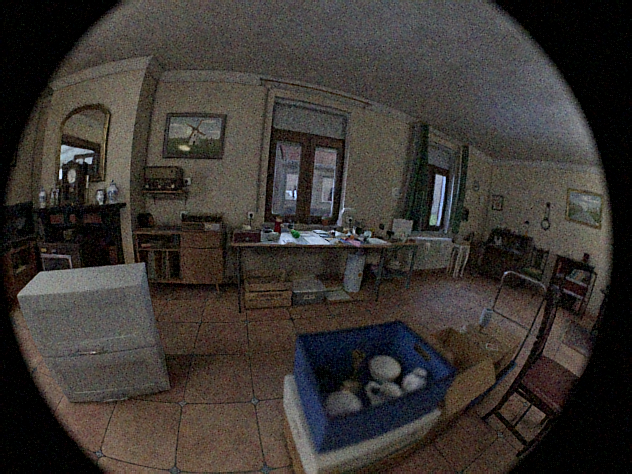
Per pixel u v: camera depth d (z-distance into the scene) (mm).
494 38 734
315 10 1017
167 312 1816
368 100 2513
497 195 3705
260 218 2597
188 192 2228
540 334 635
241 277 2699
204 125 2113
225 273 2630
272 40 1421
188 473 533
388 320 2110
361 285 3018
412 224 2926
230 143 2267
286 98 2330
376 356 822
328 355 781
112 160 1584
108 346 748
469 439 703
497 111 1766
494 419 774
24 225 1154
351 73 1919
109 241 1685
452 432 790
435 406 558
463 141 3184
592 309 1423
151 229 1939
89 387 662
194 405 946
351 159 2750
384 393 618
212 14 983
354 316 2171
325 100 2443
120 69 1294
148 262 1980
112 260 1731
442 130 2982
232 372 1273
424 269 3685
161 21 897
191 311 1919
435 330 1907
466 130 2688
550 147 1851
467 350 874
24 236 1166
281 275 2578
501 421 673
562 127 1211
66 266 1468
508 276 3135
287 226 2724
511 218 3395
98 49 873
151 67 1478
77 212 1474
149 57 1338
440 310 2328
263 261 2743
